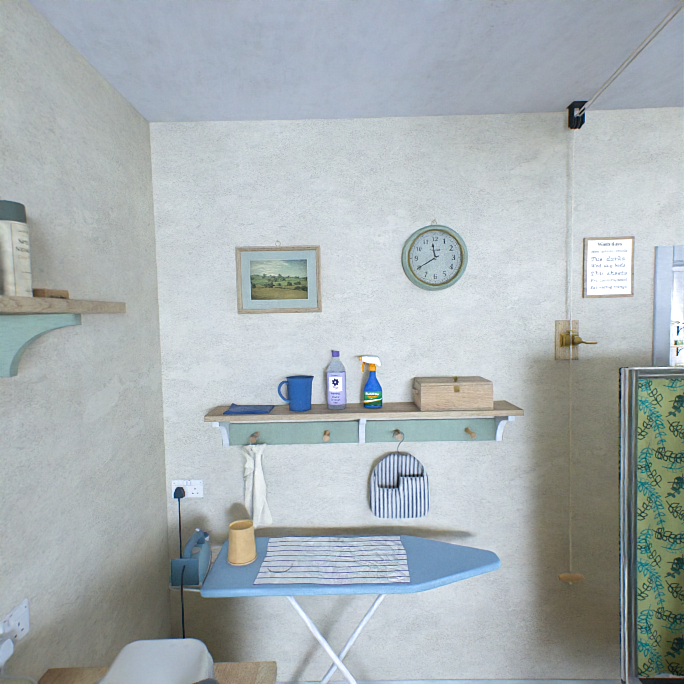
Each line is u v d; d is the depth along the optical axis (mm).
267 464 2083
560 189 2006
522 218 2014
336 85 1708
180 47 1457
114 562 1623
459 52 1516
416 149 1999
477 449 2074
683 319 6617
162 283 2038
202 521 2100
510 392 2058
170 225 2023
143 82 1666
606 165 1999
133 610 1762
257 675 1214
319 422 2049
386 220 2017
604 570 2103
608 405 2059
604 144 1994
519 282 2030
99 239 1562
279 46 1459
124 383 1714
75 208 1428
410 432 2049
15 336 1086
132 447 1768
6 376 1092
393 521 2095
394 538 1920
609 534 2093
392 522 2096
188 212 2019
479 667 2133
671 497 1349
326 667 2137
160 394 2043
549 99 1869
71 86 1430
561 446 2071
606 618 2116
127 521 1721
